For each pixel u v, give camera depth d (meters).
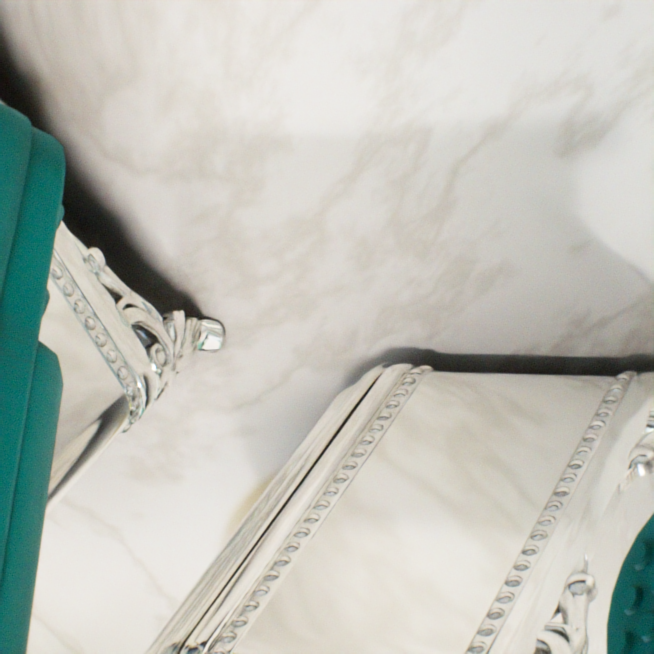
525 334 0.334
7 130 0.122
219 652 0.274
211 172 0.347
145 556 0.421
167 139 0.347
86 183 0.363
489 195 0.321
